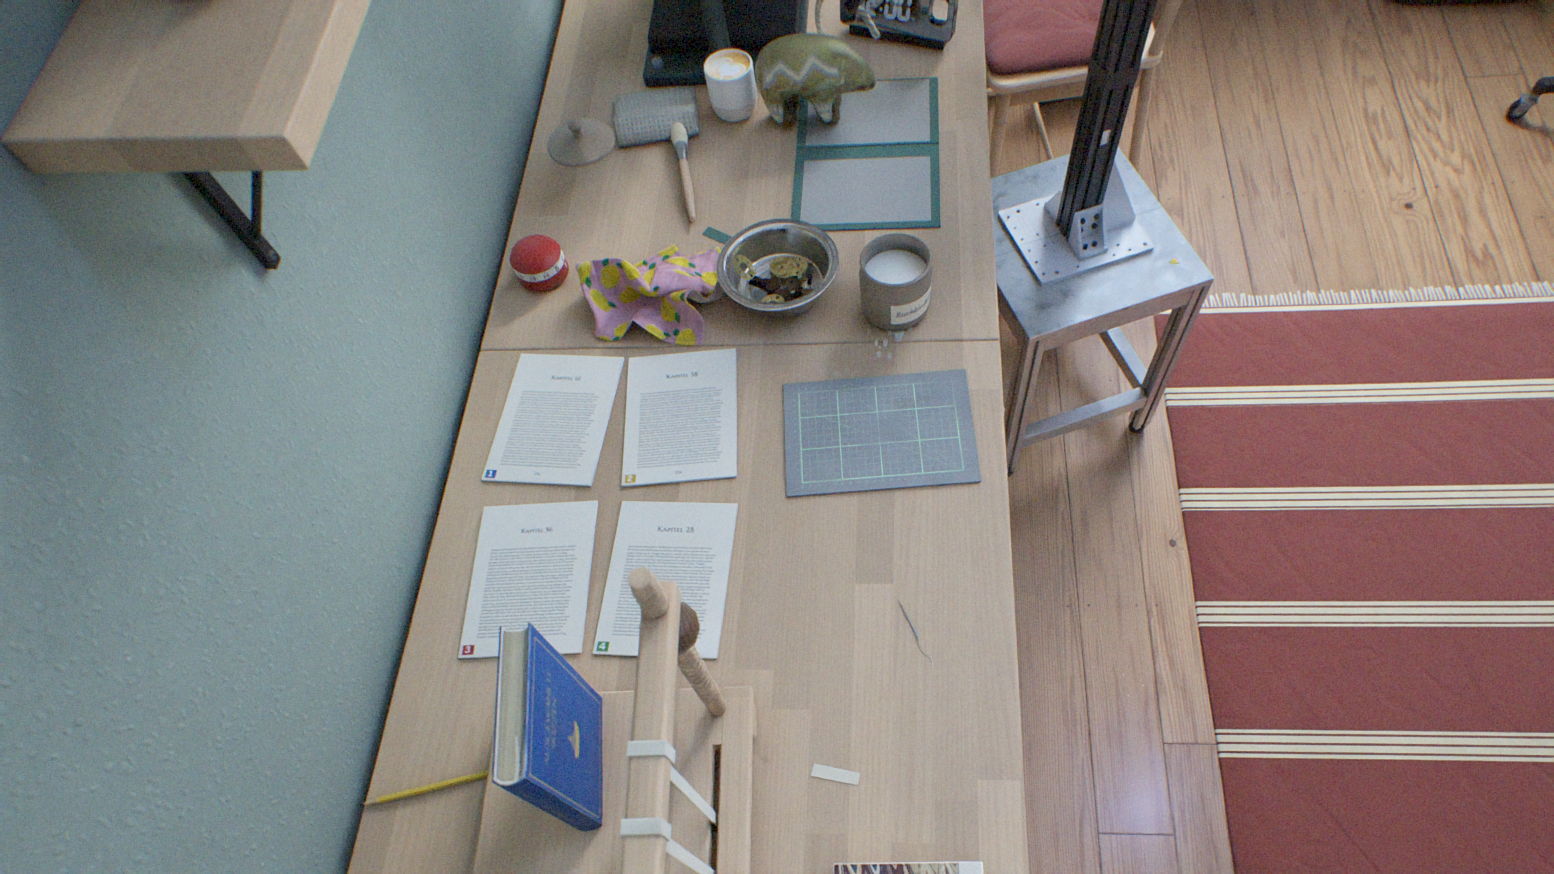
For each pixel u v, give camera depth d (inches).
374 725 37.42
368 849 34.35
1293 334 84.51
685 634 26.15
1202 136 96.59
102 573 24.72
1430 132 94.39
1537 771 66.35
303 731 32.94
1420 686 69.57
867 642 36.59
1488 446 78.05
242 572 29.85
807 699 35.73
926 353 42.63
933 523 38.71
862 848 33.15
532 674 27.27
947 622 36.73
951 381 41.68
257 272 30.58
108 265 24.98
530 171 49.79
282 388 31.76
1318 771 67.38
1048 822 67.39
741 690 34.38
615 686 36.51
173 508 27.06
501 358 44.26
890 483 39.56
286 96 22.11
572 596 38.20
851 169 48.06
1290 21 103.11
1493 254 87.12
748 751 33.36
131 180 25.75
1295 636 71.96
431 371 41.83
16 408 22.43
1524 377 80.71
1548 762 66.58
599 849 32.18
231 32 23.29
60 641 23.53
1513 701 68.62
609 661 36.99
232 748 29.45
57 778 23.48
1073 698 71.31
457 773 35.40
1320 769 67.44
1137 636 73.15
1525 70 97.07
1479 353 82.14
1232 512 77.04
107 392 24.90
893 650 36.37
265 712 30.96
